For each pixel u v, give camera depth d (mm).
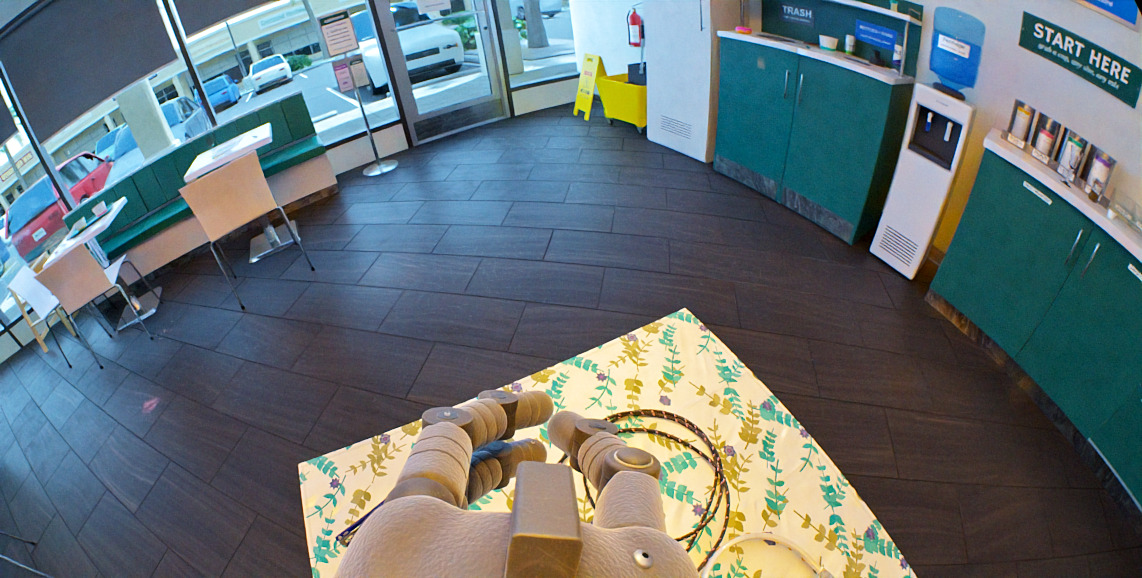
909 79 1000
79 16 1768
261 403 1689
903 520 723
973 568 483
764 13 1684
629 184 2394
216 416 1687
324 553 415
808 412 1103
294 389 1709
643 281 1739
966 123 707
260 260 2661
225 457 1511
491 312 1796
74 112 2196
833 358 1207
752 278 1605
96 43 1976
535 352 1584
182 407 1776
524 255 2048
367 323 1919
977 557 493
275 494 1351
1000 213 661
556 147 3016
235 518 1302
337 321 1979
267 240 2792
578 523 77
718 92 2122
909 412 936
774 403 416
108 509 1400
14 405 2231
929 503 706
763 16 1705
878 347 1162
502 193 2586
